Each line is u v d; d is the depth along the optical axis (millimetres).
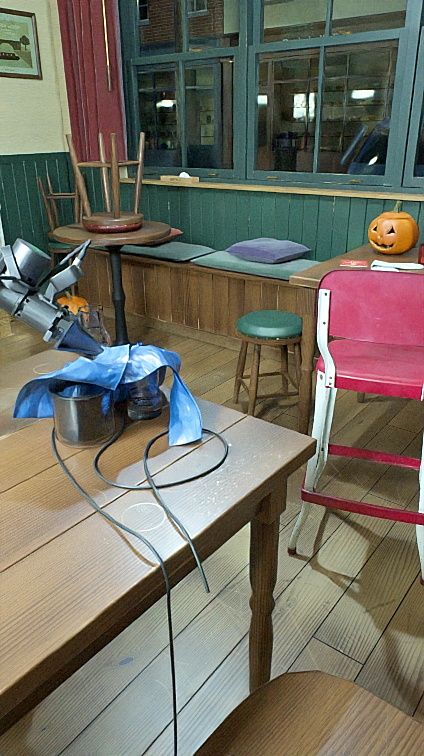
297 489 2032
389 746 744
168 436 942
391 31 2726
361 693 814
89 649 678
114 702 1289
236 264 3104
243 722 777
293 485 2055
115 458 881
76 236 2699
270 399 2703
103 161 2876
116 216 2733
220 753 739
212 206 3595
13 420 1001
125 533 718
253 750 742
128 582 640
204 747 746
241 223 3500
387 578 1628
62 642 567
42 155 4093
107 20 3458
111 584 638
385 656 1390
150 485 813
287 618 1501
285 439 927
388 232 2152
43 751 1189
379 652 1401
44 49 3915
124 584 638
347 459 2209
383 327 1315
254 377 2367
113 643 1436
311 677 839
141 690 1315
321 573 1650
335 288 1334
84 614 599
